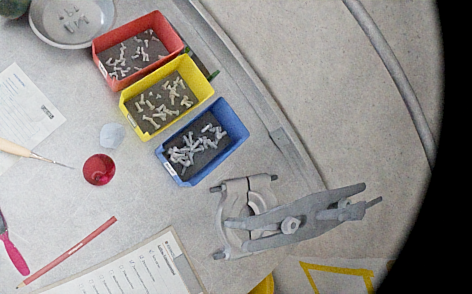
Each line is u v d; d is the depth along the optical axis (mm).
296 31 484
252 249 337
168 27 654
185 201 590
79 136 641
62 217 583
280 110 593
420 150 277
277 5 499
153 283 527
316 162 559
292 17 478
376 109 362
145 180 608
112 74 670
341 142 468
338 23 385
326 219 319
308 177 552
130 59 682
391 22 283
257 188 566
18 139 639
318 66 466
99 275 536
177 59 626
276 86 602
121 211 587
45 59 701
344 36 383
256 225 348
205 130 621
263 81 637
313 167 545
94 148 632
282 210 353
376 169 388
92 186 605
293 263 784
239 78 658
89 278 534
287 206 354
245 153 622
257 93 620
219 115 629
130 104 649
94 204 592
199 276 531
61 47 664
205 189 598
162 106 640
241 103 662
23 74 689
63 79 685
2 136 641
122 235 569
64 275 540
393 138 335
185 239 562
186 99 647
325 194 355
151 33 705
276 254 534
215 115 643
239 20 620
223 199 572
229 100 665
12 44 715
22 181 609
